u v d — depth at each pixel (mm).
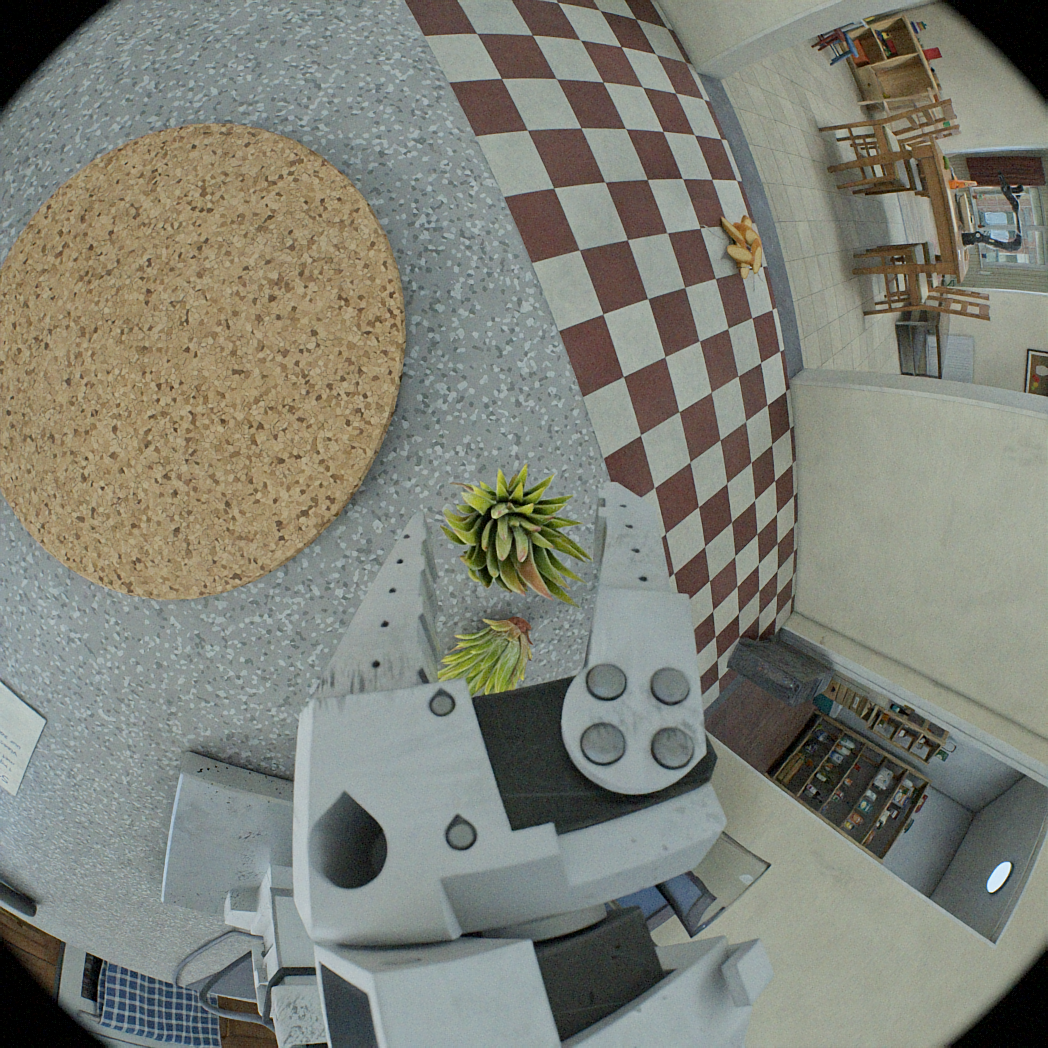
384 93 93
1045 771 601
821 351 1678
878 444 1297
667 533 1396
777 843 1240
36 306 53
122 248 65
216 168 72
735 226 1134
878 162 1103
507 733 56
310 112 84
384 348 122
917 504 1227
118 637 105
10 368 53
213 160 70
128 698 110
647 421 1204
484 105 670
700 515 1467
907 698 1454
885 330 2219
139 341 80
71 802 92
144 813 118
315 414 117
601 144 841
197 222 76
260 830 139
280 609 139
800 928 858
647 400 1181
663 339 1145
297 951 93
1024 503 742
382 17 73
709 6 567
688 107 908
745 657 1877
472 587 178
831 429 1488
